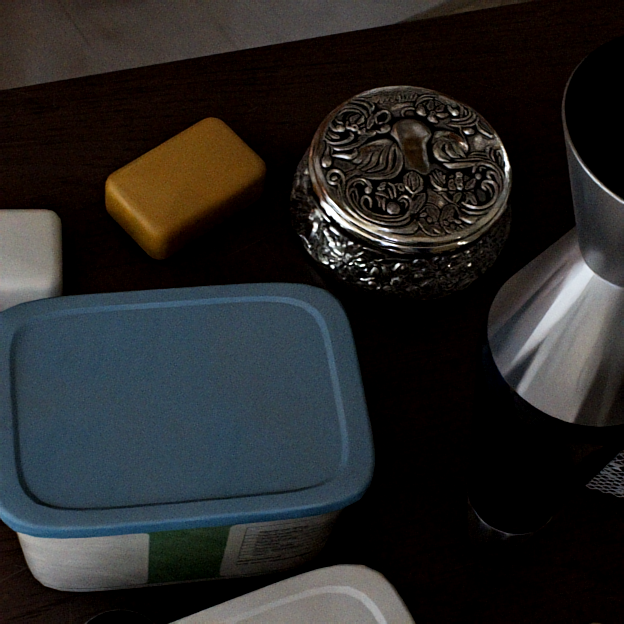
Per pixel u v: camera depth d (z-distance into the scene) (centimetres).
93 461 80.9
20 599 87.4
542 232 104.1
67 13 133.3
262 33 134.3
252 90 108.0
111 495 80.0
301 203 99.7
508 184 98.3
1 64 129.7
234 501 80.3
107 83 107.0
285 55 109.9
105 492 80.0
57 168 102.9
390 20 136.5
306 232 99.2
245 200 101.3
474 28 113.0
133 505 79.8
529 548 92.1
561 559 91.9
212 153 100.8
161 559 84.8
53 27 132.3
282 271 100.5
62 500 79.6
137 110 106.1
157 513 79.5
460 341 99.1
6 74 129.2
